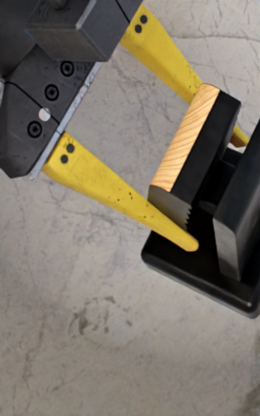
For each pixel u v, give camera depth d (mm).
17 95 489
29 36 489
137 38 536
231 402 700
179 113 803
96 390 705
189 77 551
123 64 824
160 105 807
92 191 512
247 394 702
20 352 717
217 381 706
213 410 697
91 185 511
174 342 719
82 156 509
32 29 454
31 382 708
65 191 774
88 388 705
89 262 747
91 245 753
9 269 746
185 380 707
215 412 697
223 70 821
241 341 719
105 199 517
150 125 799
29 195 773
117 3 444
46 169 507
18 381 708
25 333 724
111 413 697
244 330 723
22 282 741
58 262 748
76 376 709
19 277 743
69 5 444
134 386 705
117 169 782
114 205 522
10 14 484
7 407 700
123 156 787
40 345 719
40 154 492
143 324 725
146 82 816
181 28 840
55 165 501
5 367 713
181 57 549
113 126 799
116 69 822
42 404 701
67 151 505
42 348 718
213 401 700
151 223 529
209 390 704
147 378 708
